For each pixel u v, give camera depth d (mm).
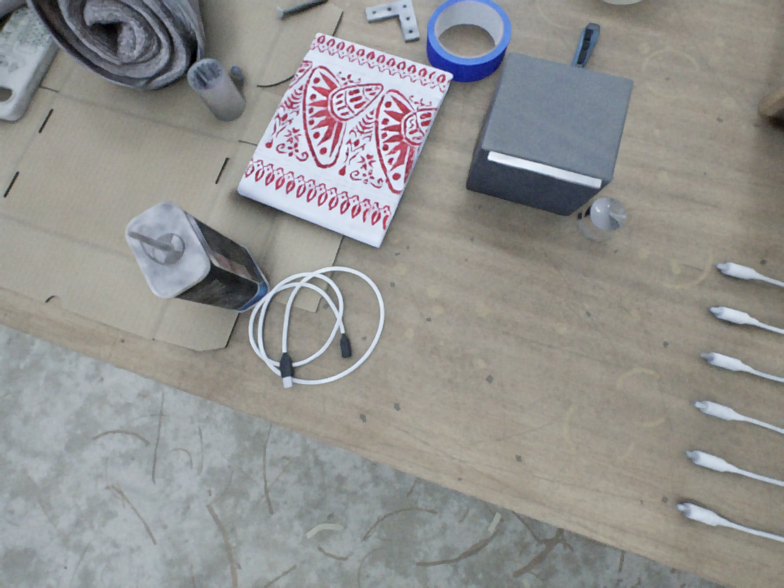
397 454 304
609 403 303
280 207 337
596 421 301
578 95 277
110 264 346
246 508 1023
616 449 296
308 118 350
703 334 310
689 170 339
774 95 332
